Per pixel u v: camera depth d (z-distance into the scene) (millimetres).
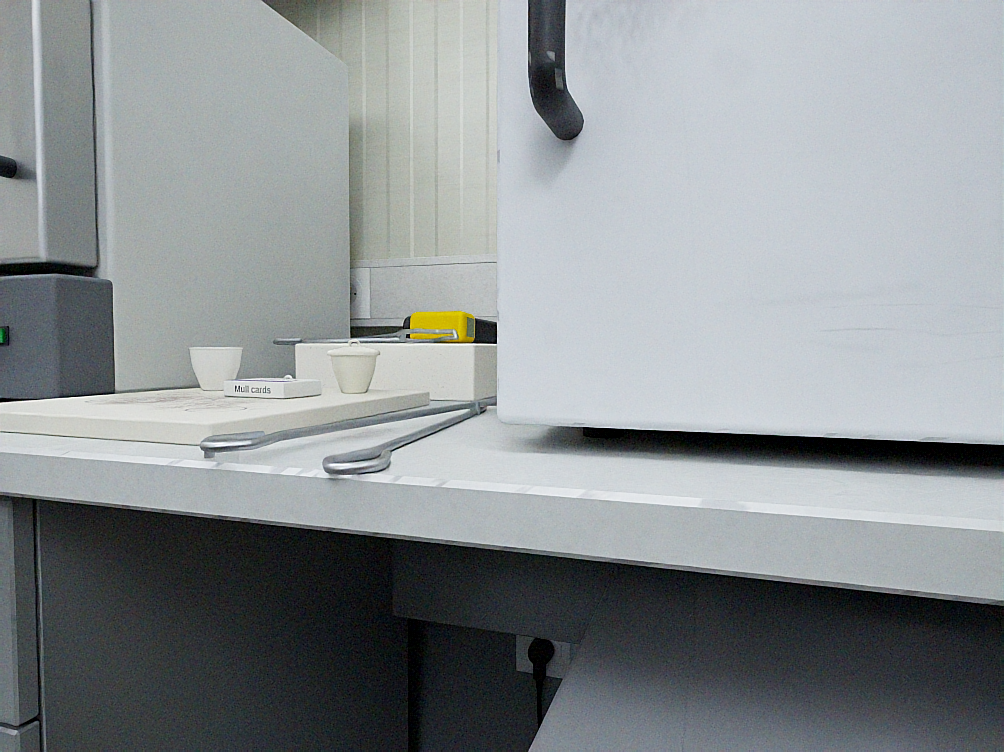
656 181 336
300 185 901
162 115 678
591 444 403
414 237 1115
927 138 296
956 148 293
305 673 745
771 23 315
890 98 300
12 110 578
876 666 530
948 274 296
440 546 912
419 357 728
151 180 666
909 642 573
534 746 424
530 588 870
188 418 409
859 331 308
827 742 428
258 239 821
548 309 358
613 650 557
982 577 227
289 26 873
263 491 327
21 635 441
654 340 340
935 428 300
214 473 336
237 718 640
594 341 350
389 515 303
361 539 857
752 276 323
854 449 384
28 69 570
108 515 501
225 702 624
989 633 591
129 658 521
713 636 584
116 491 359
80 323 595
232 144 775
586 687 497
